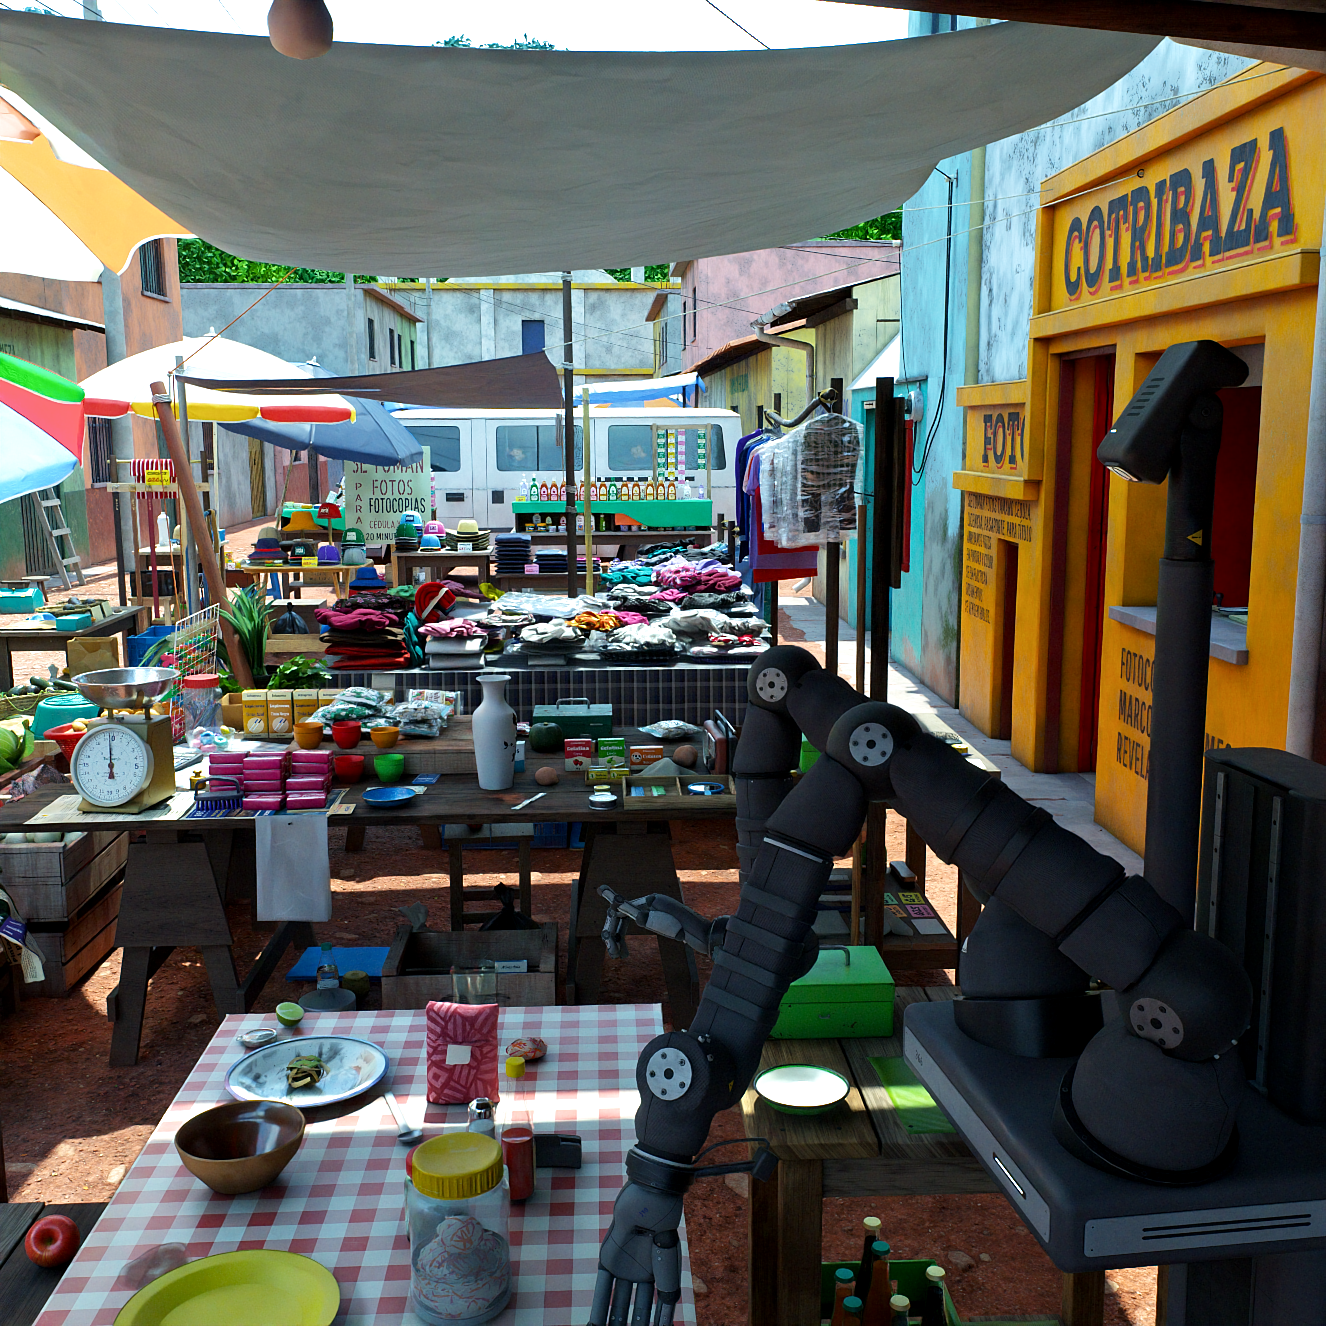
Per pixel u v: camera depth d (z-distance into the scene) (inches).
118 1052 150.26
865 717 54.38
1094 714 271.18
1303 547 163.73
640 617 234.61
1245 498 266.25
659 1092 51.07
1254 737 181.08
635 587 272.27
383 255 151.16
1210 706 193.91
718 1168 51.51
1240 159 183.15
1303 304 167.66
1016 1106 56.82
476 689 218.81
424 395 290.93
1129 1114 50.75
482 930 169.26
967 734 307.04
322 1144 74.67
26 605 519.65
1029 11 82.45
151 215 175.79
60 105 105.45
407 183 117.82
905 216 380.40
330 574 525.69
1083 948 50.71
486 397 295.07
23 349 618.39
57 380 205.19
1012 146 293.85
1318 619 164.15
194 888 146.99
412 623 224.06
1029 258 283.24
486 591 237.25
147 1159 73.39
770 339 537.74
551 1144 71.66
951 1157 77.21
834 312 484.12
